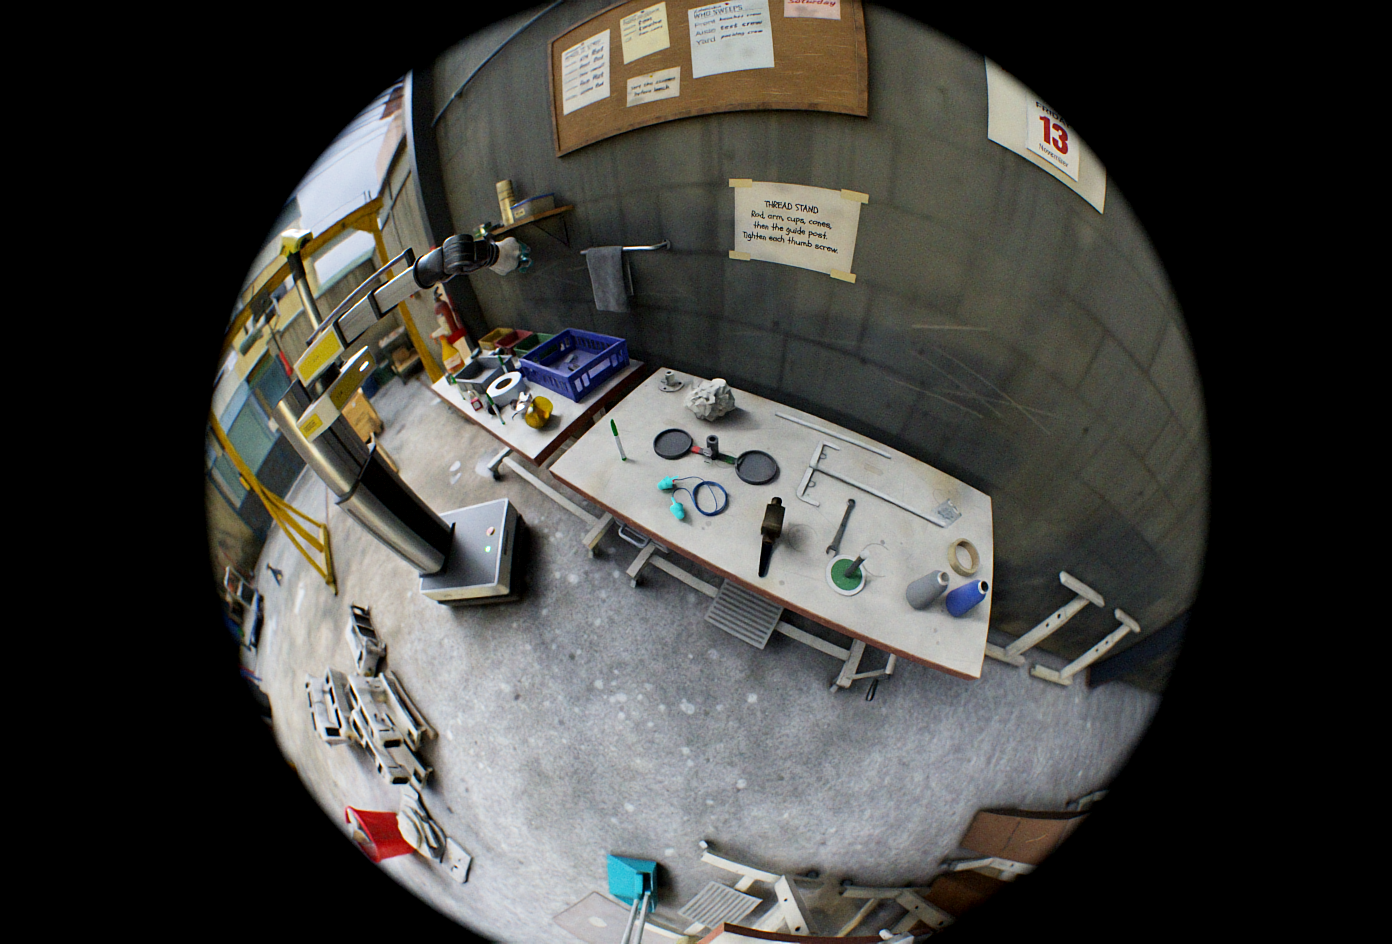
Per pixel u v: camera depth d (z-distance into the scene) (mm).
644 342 1061
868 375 726
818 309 672
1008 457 599
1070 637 713
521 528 1458
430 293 1691
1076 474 448
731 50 182
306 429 354
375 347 2993
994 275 355
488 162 587
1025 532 681
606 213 698
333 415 416
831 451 798
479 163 591
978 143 155
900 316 566
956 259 390
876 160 323
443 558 1128
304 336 1399
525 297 1180
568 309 1114
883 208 403
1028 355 408
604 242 791
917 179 309
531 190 686
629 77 282
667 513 693
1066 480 484
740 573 603
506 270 499
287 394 265
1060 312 284
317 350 289
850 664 1000
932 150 236
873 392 753
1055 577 662
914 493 705
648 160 517
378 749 436
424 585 1055
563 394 980
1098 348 242
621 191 620
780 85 247
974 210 283
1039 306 318
